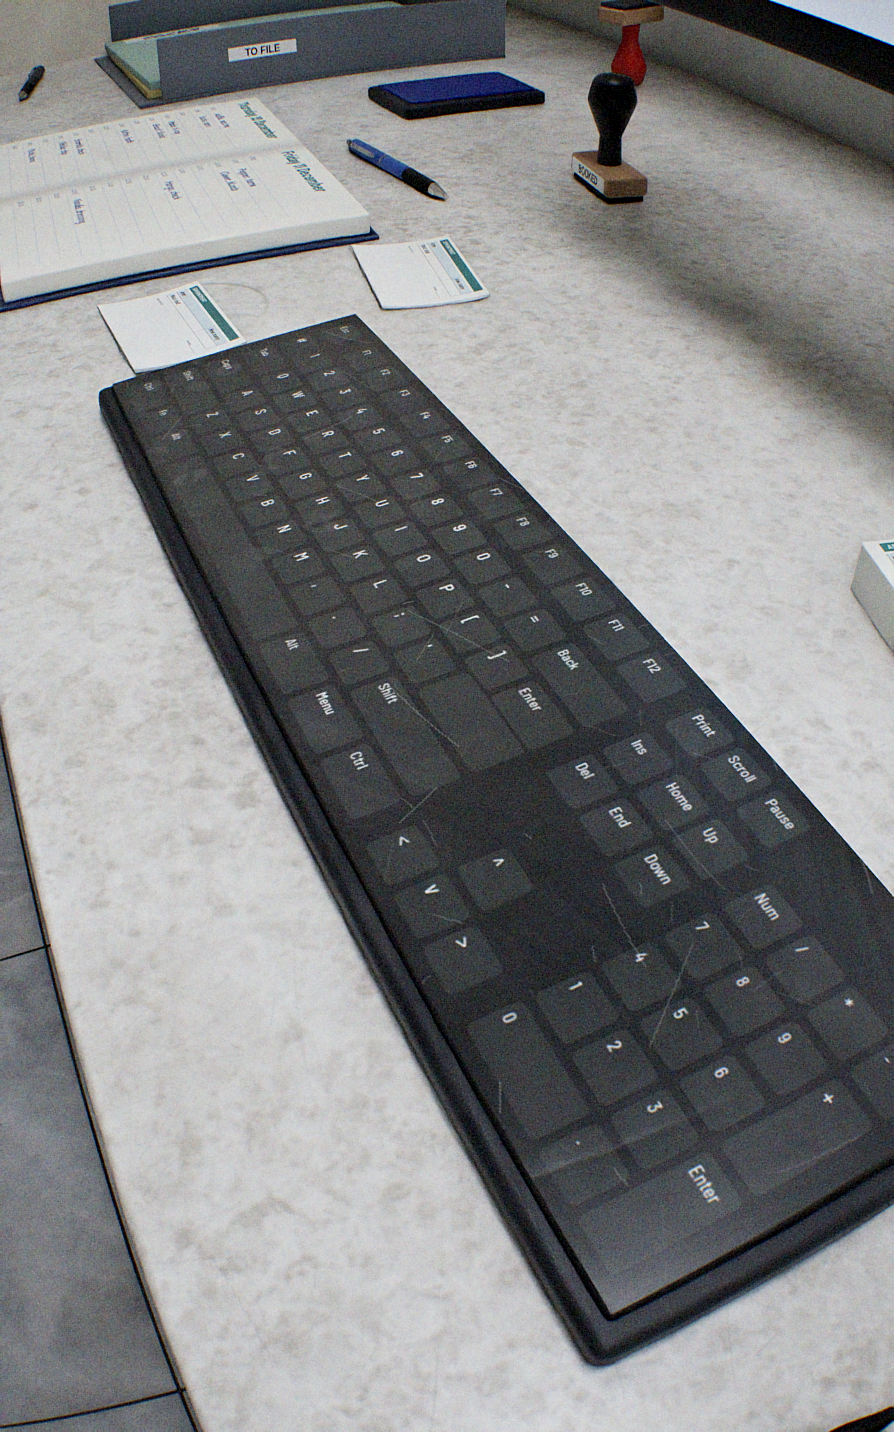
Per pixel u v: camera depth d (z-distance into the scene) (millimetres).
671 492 443
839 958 266
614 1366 214
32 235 622
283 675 346
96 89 948
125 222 627
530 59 974
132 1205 242
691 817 300
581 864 291
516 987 267
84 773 339
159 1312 224
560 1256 223
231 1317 223
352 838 301
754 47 860
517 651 348
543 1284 225
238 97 887
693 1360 214
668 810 302
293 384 470
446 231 642
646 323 552
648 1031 256
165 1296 226
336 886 297
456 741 323
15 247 609
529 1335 220
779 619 388
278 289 585
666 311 563
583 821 301
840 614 390
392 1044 274
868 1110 237
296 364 482
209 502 413
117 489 449
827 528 427
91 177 696
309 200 641
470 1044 257
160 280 600
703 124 821
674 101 871
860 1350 212
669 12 946
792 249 632
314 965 291
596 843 296
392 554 384
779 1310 221
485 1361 216
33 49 1057
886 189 728
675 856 291
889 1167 233
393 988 274
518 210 667
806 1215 225
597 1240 222
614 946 273
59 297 587
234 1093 264
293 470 424
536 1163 235
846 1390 205
